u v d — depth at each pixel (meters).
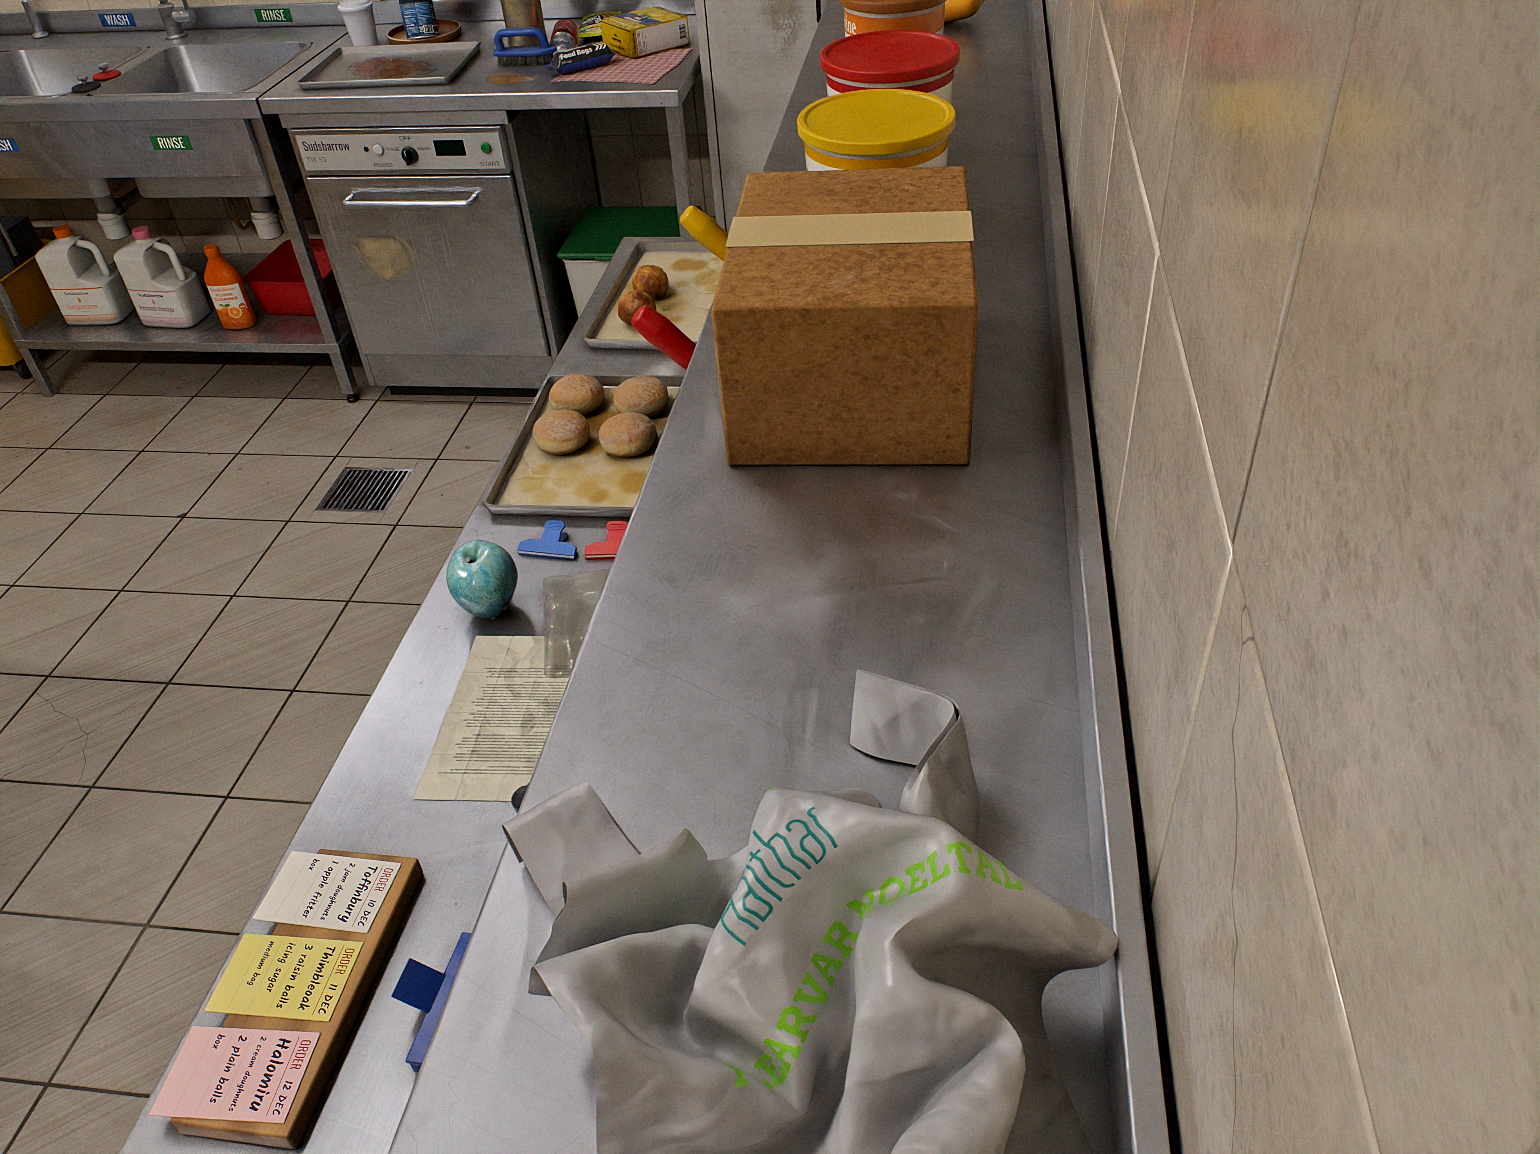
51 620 2.873
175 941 2.144
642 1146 0.406
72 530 3.158
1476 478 0.183
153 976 2.091
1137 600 0.510
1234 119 0.360
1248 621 0.323
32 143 3.152
